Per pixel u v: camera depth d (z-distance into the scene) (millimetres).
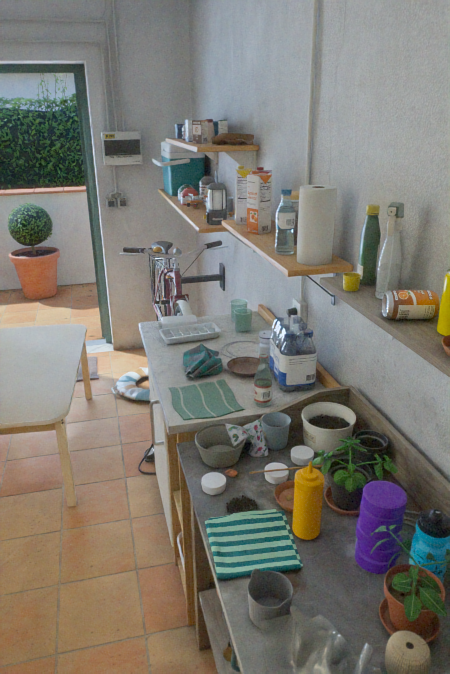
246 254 2857
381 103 1430
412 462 1396
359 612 1096
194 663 1905
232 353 2176
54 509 2657
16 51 3464
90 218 4235
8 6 3363
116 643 1982
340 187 1716
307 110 1899
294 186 2096
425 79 1237
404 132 1341
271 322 2430
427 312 1171
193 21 3496
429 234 1284
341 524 1329
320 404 1693
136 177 3938
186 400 1824
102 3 3475
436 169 1232
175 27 3624
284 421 1655
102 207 3960
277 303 2453
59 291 5890
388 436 1505
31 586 2226
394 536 1054
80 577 2266
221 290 3539
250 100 2513
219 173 3252
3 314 5250
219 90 3049
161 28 3607
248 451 1619
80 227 5910
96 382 3898
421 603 1020
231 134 2455
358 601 1121
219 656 1603
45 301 5586
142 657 1929
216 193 2519
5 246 5803
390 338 1481
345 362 1817
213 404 1797
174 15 3596
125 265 4166
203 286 4124
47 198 5718
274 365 1926
